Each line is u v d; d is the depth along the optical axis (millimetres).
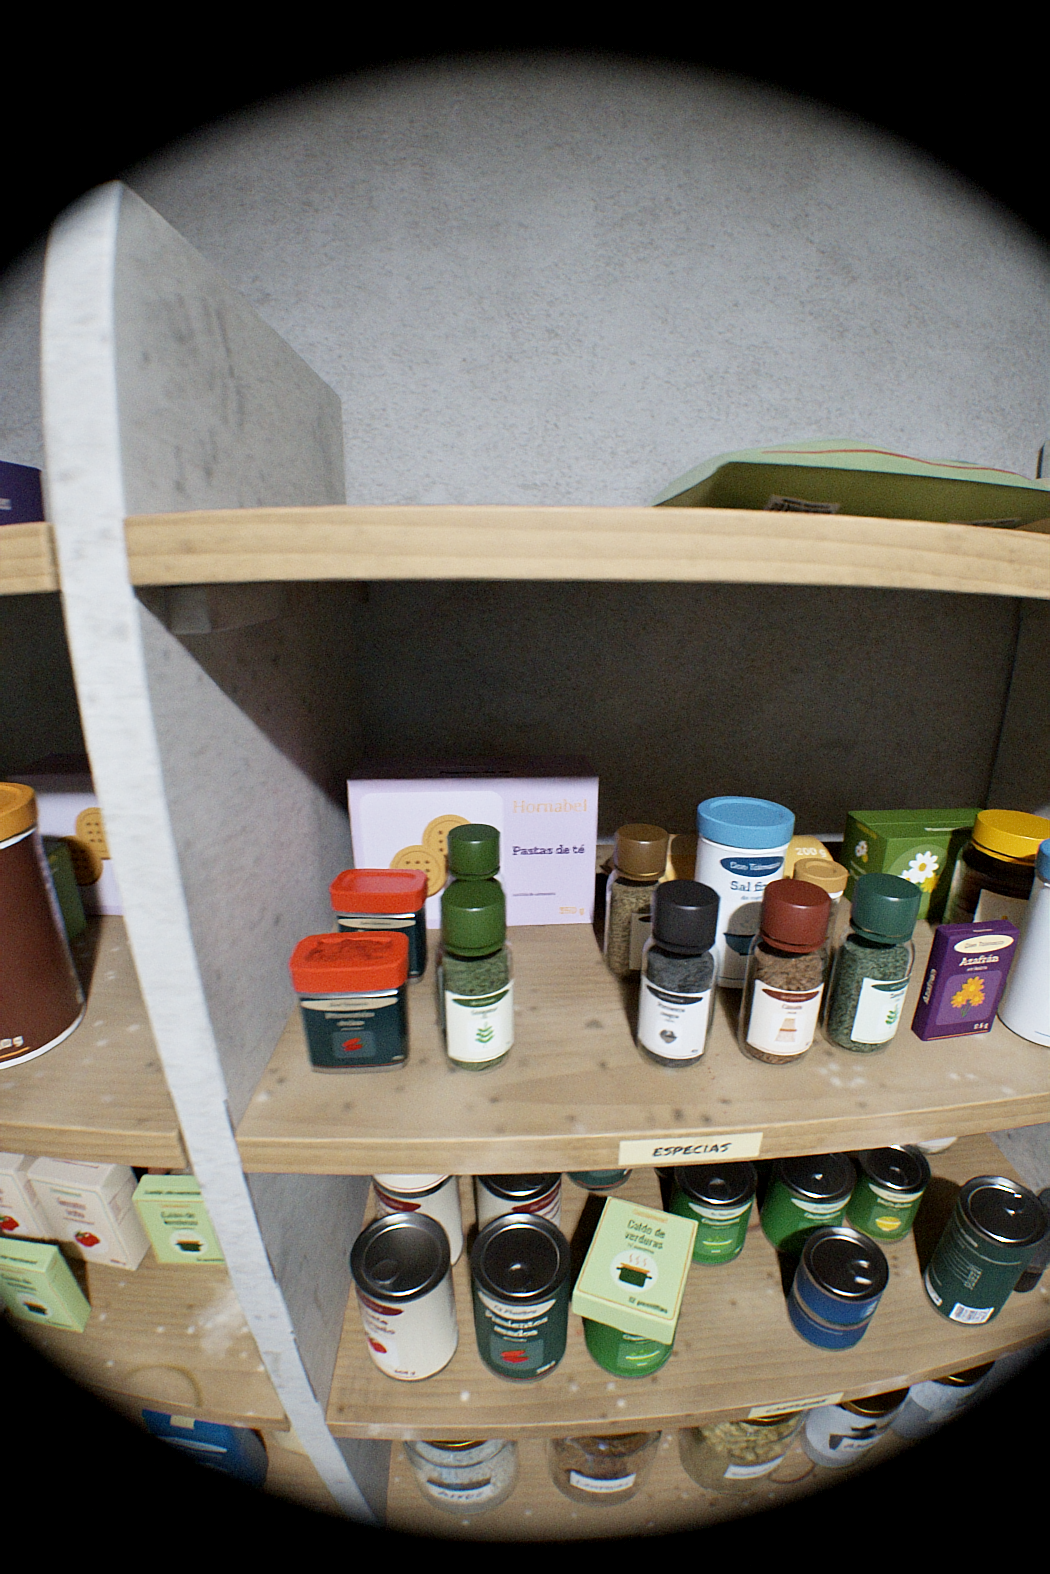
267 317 524
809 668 647
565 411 563
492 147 488
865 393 567
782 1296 507
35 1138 310
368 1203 599
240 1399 415
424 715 643
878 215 514
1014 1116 338
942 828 522
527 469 577
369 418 557
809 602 626
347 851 570
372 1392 432
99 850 506
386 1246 451
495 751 658
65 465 218
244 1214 336
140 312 223
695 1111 336
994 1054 368
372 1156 319
